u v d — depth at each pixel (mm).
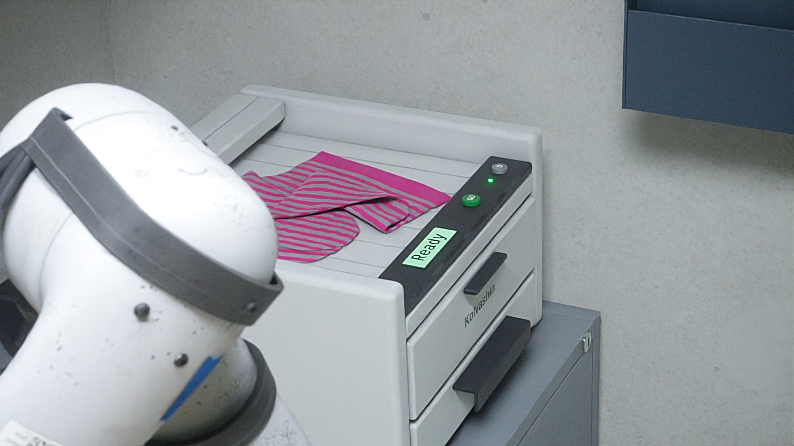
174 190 618
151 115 661
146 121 653
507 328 1713
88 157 621
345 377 1522
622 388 1933
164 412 660
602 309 1898
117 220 608
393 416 1520
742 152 1739
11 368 621
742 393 1866
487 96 1842
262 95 1856
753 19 1579
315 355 1526
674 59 1603
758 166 1738
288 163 1790
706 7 1595
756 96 1583
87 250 612
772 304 1801
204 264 620
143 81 2043
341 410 1542
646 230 1829
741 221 1774
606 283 1880
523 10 1778
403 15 1844
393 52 1870
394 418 1521
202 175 628
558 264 1897
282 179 1748
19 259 642
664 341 1880
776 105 1578
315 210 1664
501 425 1693
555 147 1833
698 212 1791
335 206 1666
